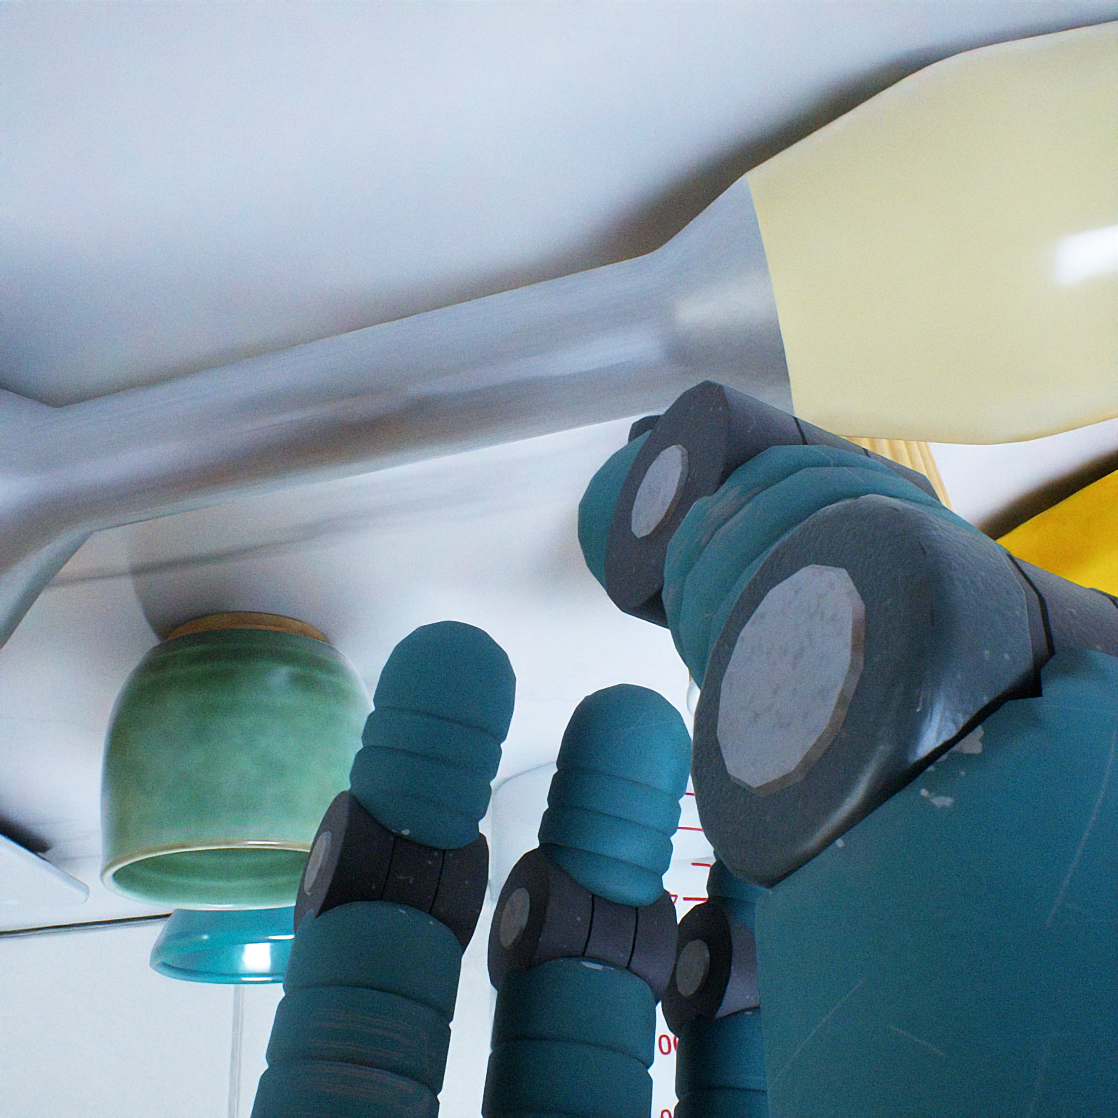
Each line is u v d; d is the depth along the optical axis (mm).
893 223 153
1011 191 147
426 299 215
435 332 179
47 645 328
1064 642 60
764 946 59
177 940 483
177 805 280
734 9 166
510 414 180
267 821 281
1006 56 155
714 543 83
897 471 97
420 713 125
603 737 133
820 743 60
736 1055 127
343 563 299
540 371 175
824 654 62
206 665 296
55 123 175
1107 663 58
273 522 279
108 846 289
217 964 549
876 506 64
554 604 328
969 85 154
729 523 83
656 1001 128
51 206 189
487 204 195
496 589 318
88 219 192
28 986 615
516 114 179
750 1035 128
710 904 139
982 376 157
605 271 178
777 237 160
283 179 187
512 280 212
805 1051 52
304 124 178
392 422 181
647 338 172
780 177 164
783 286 160
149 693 296
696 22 168
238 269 204
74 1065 593
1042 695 58
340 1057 108
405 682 126
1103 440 274
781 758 62
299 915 124
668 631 350
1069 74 150
